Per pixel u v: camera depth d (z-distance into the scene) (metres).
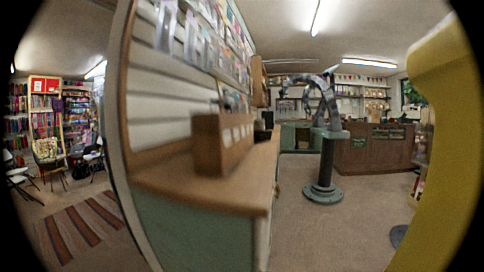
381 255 0.583
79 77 2.146
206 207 0.257
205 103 0.776
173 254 0.340
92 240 0.667
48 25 0.511
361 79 3.353
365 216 1.048
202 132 0.353
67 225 0.672
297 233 1.036
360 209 1.173
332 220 1.118
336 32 1.611
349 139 1.947
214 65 0.702
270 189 0.287
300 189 1.811
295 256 0.801
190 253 0.313
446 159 0.182
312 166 2.641
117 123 0.318
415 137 1.549
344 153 1.993
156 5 0.350
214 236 0.275
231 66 0.938
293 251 0.850
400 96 2.665
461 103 0.124
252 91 1.610
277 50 2.480
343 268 0.606
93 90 2.503
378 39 1.473
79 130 2.482
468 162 0.102
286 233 1.053
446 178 0.172
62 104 1.800
